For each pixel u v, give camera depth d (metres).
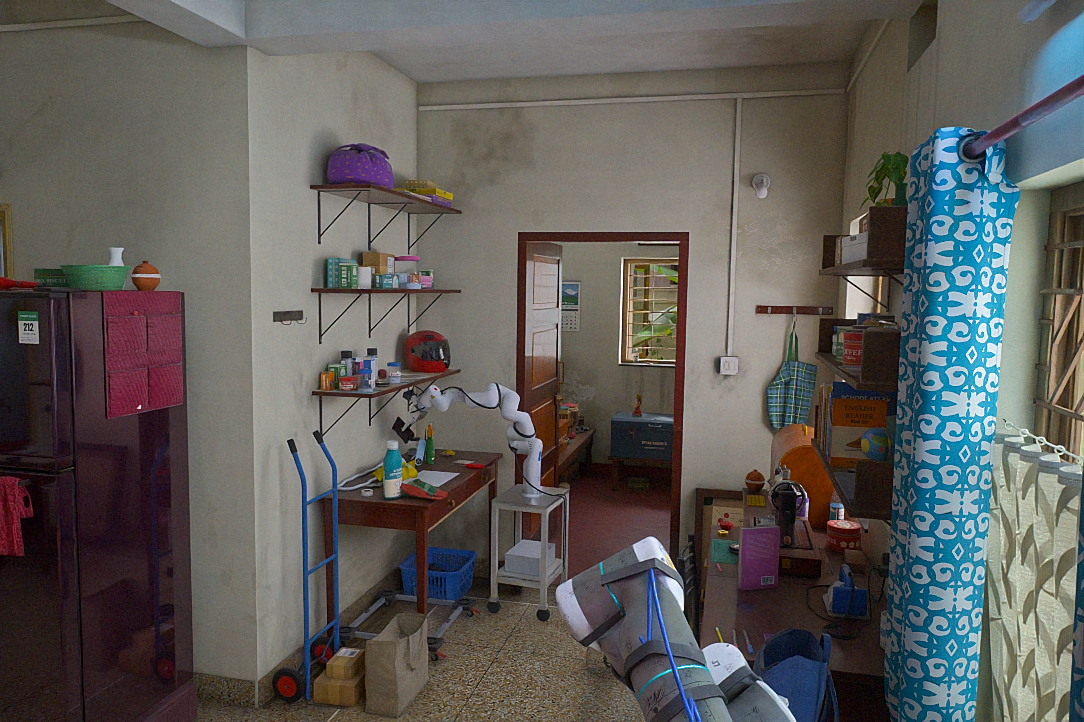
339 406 3.897
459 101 4.626
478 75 4.492
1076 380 1.620
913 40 2.685
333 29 2.895
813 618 2.433
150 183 3.214
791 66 4.179
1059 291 1.600
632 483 7.015
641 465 7.432
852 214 3.825
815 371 4.245
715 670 1.411
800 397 4.246
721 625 2.372
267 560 3.328
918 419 1.660
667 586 1.160
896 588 1.792
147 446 2.891
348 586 4.061
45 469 2.533
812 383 4.266
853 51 3.937
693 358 4.427
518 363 4.673
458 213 4.607
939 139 1.605
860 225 2.808
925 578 1.658
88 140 3.267
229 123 3.106
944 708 1.660
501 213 4.622
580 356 7.485
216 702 3.334
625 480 7.337
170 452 3.012
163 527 2.990
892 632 1.812
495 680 3.561
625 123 4.409
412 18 2.820
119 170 3.244
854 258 2.451
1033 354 1.721
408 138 4.592
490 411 4.740
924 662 1.666
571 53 4.045
